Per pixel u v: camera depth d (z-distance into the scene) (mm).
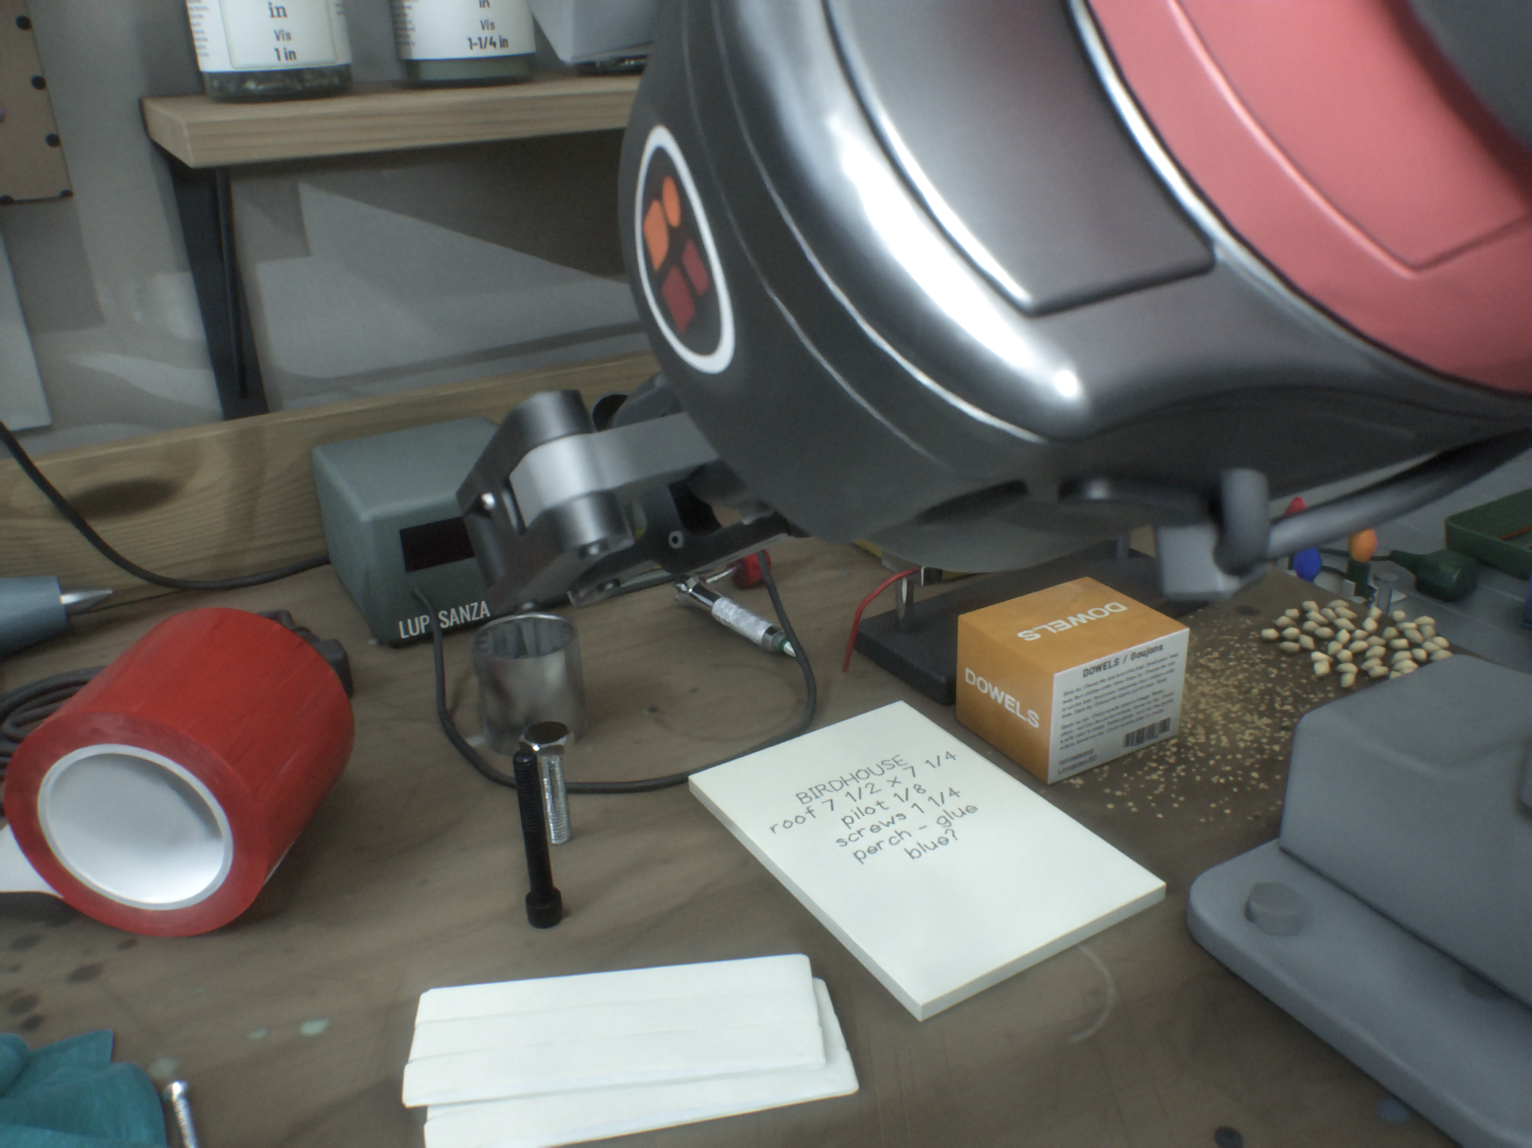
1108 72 99
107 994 419
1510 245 84
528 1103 365
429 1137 356
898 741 526
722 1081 370
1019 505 162
